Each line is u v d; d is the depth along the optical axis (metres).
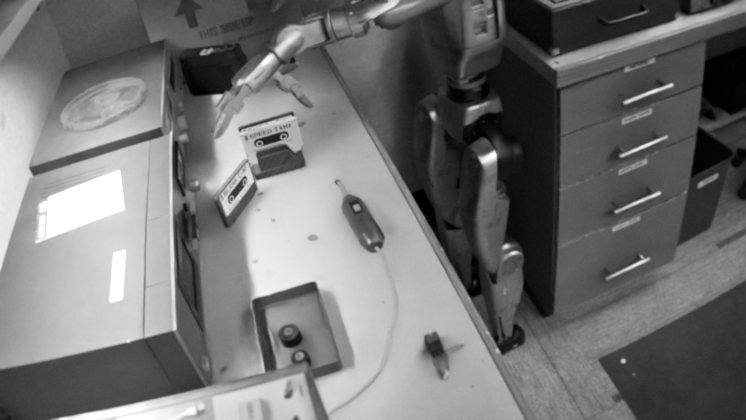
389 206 0.916
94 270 0.732
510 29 1.326
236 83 1.048
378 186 0.964
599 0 1.130
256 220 0.960
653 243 1.500
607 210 1.389
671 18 1.186
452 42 1.176
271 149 1.054
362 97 1.911
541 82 1.259
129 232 0.786
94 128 1.073
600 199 1.364
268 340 0.743
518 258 1.398
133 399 0.665
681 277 1.608
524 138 1.442
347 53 1.831
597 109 1.232
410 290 0.765
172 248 0.736
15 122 1.179
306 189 1.000
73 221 0.831
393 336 0.708
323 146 1.097
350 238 0.876
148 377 0.650
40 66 1.423
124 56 1.352
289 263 0.860
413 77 1.912
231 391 0.512
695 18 1.185
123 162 0.947
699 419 1.206
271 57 1.056
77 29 1.635
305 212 0.950
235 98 1.034
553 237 1.418
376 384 0.654
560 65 1.147
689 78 1.250
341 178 1.004
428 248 0.822
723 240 1.665
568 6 1.126
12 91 1.205
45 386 0.632
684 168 1.387
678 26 1.172
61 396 0.645
